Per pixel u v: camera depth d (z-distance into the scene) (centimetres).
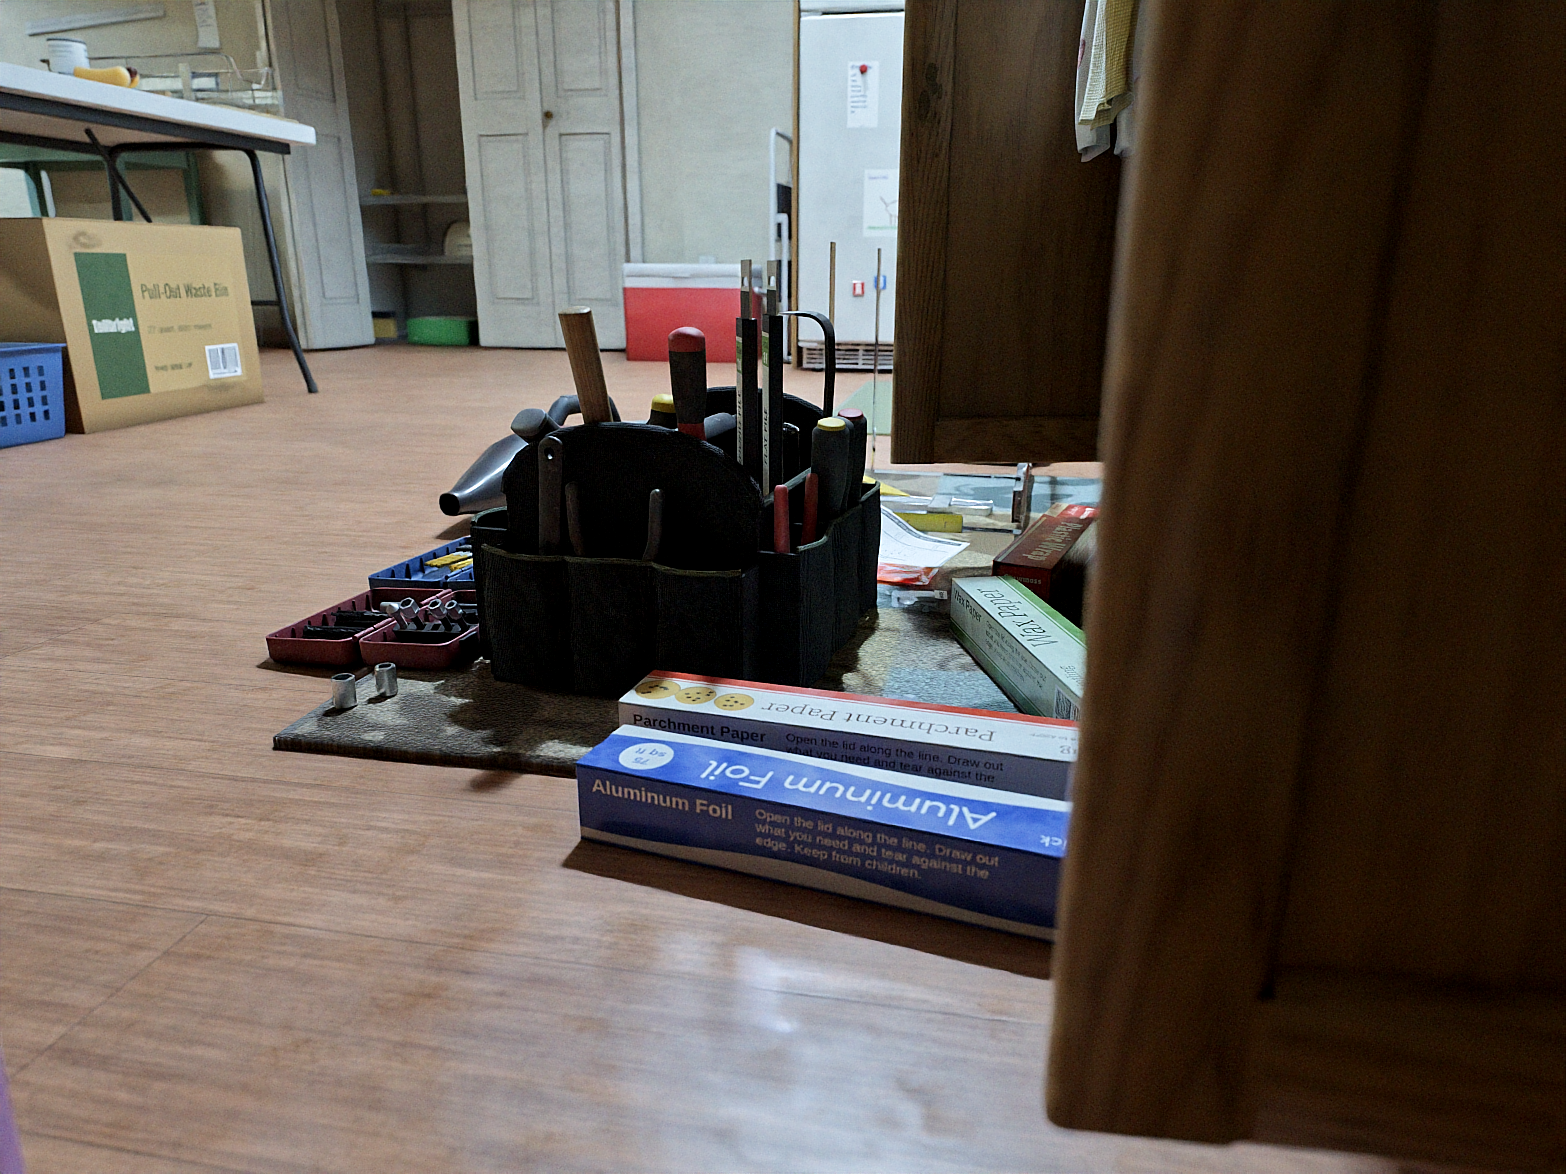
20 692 89.9
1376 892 25.5
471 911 59.5
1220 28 19.9
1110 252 119.3
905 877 58.9
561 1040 49.6
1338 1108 26.5
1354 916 25.7
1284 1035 26.1
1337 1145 26.9
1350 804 24.9
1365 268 20.8
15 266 219.8
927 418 122.7
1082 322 121.5
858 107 340.0
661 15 415.5
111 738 81.1
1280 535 22.5
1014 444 124.5
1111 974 26.3
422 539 141.2
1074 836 25.6
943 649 98.5
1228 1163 42.9
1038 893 56.1
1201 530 22.7
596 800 65.6
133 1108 45.4
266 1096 46.1
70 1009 51.5
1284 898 25.8
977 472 189.7
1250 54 20.0
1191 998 26.2
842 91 339.5
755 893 61.3
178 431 233.6
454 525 149.0
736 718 70.3
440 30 509.4
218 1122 44.7
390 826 68.5
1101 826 25.1
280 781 74.5
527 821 69.2
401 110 524.6
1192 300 21.4
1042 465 196.8
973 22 111.2
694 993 52.8
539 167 445.8
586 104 434.5
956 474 181.8
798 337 385.7
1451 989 25.7
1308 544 22.5
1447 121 20.5
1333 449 21.9
